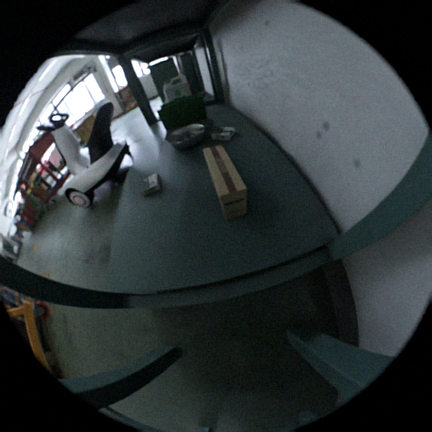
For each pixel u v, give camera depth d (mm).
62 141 391
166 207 320
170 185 357
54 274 468
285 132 338
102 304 169
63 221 736
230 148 397
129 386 65
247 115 552
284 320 272
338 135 162
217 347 263
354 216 183
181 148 452
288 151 367
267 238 240
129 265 257
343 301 208
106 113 451
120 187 699
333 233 213
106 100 2578
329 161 217
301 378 138
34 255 685
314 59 89
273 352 225
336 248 187
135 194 372
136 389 68
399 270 63
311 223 235
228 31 198
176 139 458
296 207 259
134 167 460
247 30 138
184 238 270
